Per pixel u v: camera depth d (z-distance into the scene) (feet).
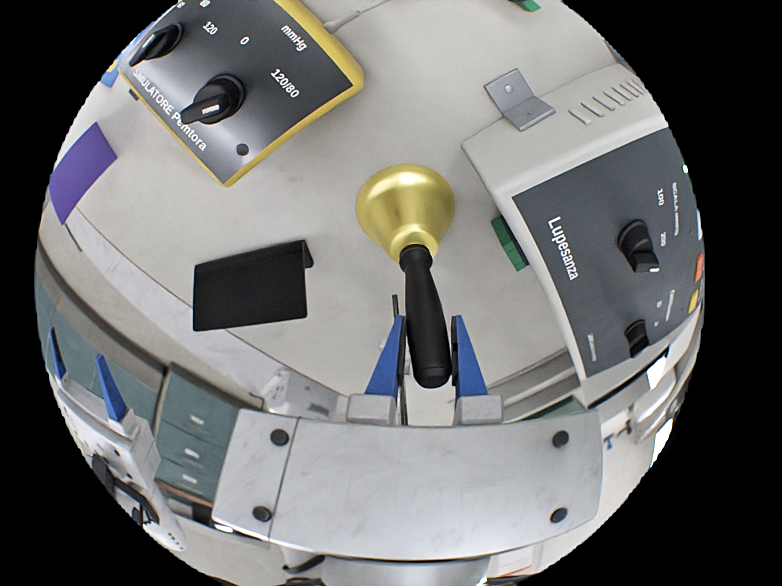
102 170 0.516
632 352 0.690
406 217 0.622
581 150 0.391
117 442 0.477
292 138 0.617
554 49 0.436
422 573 0.178
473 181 0.692
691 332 0.719
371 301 0.955
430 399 1.418
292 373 2.415
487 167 0.519
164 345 5.572
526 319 1.039
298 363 1.183
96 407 0.524
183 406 5.480
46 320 3.126
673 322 0.682
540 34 0.416
